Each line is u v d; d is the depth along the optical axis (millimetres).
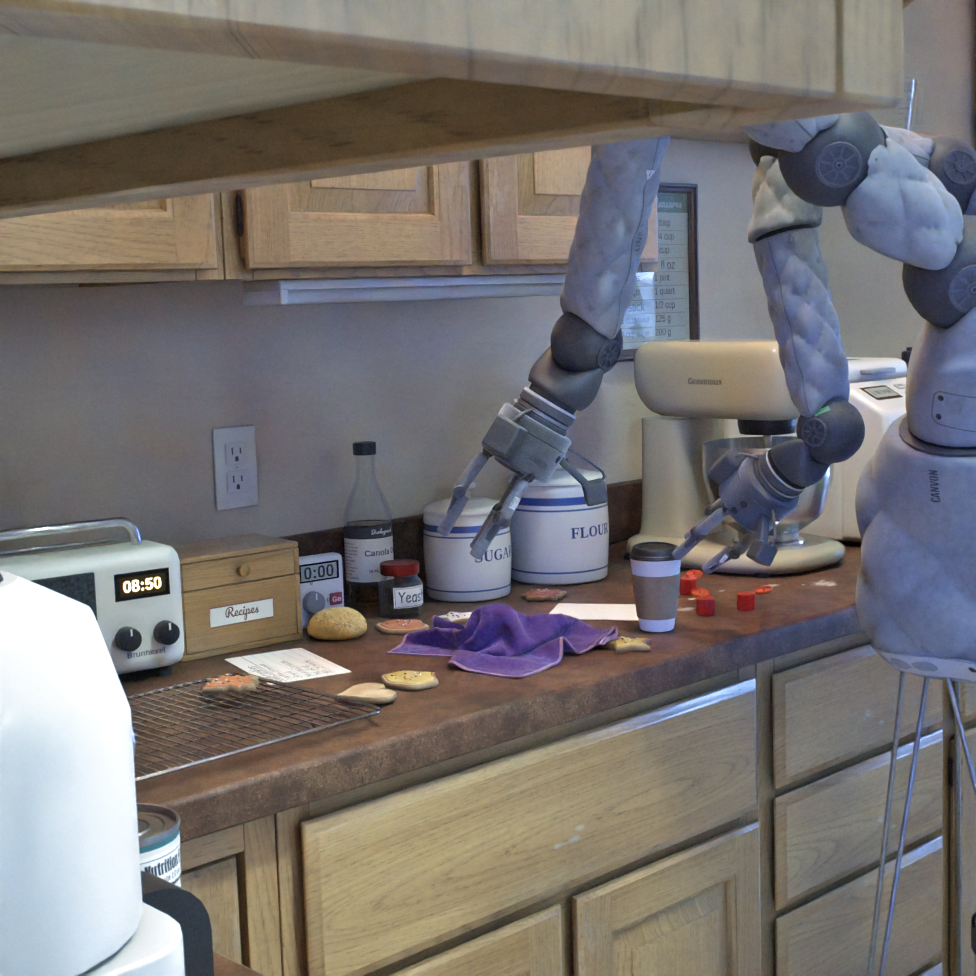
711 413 2382
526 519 2282
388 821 1536
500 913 1661
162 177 365
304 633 2011
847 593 2154
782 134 1494
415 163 318
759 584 2241
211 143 349
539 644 1848
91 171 388
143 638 1770
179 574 1797
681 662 1826
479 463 1640
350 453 2273
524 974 1691
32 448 1921
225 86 296
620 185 1525
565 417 1617
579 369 1613
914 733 2269
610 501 2649
